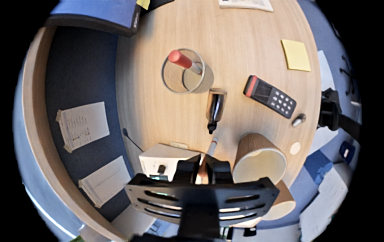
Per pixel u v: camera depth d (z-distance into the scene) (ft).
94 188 0.912
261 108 0.660
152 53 0.890
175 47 0.788
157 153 0.938
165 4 0.656
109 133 1.252
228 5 0.451
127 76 1.105
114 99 1.283
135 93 1.111
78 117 0.795
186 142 1.001
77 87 0.726
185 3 0.594
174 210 0.238
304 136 0.520
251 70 0.618
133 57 0.997
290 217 2.507
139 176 0.309
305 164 1.890
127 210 1.360
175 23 0.710
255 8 0.382
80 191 0.683
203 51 0.714
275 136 0.654
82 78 0.761
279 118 0.611
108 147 1.237
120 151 1.447
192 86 0.823
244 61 0.618
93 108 0.986
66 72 0.531
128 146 1.470
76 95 0.734
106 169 1.172
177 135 1.021
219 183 0.280
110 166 1.246
